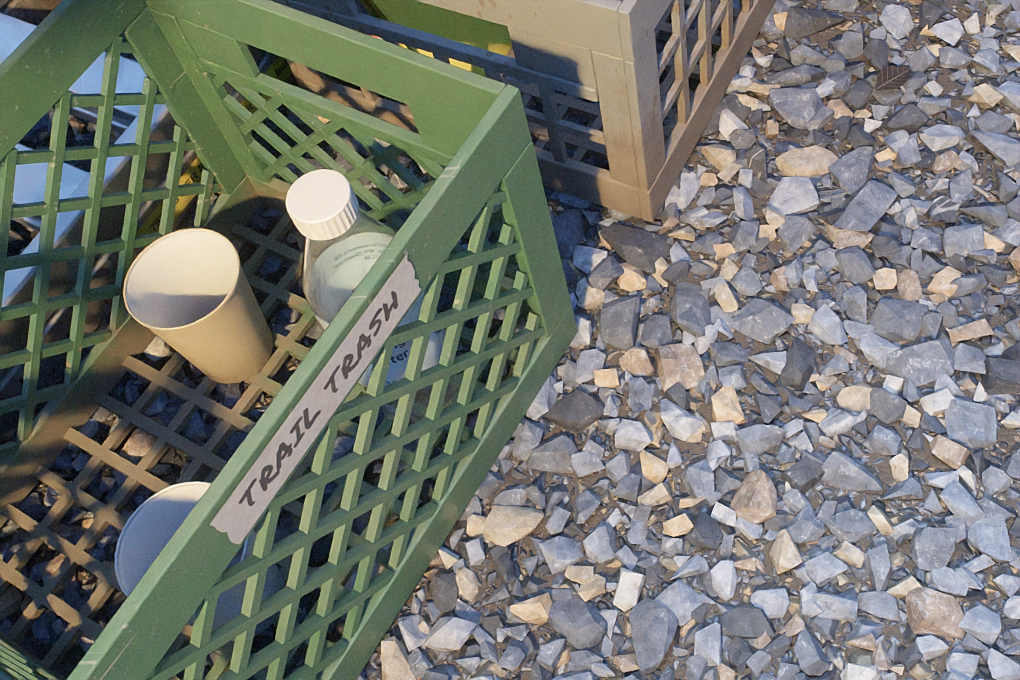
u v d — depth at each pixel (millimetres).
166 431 771
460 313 612
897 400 713
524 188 617
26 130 659
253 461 492
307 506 558
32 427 759
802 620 662
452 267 584
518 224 628
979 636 643
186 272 761
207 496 481
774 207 810
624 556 698
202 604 509
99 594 719
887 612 660
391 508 718
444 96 600
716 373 751
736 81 863
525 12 682
